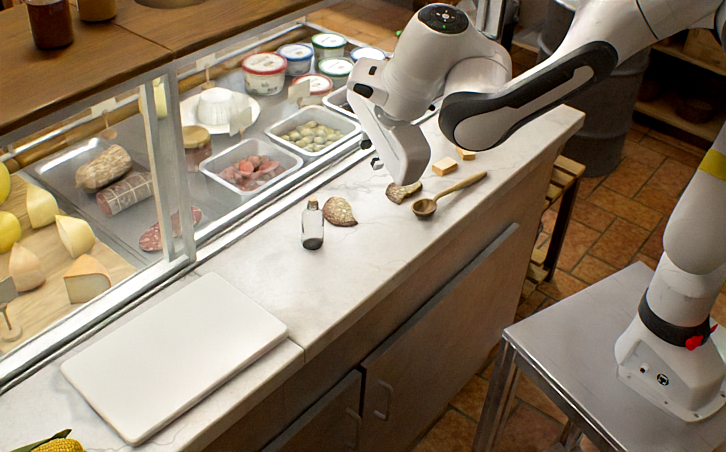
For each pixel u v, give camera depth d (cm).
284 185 138.8
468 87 97.3
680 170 317.6
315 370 126.7
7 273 127.0
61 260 130.7
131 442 92.6
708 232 96.0
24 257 120.9
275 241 128.7
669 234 100.3
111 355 103.8
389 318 142.6
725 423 114.8
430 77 101.8
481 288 173.7
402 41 101.0
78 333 107.4
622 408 117.2
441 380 181.0
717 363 115.9
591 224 282.5
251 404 103.4
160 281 117.8
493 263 172.7
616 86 281.6
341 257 126.1
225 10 107.6
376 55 195.7
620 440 112.0
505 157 154.1
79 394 99.6
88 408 97.8
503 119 95.6
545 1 419.1
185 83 186.7
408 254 127.6
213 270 121.9
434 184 144.8
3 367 102.0
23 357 101.6
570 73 90.0
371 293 119.6
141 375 101.2
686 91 359.8
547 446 199.6
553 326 132.0
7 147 159.7
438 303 154.5
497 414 142.0
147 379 100.7
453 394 195.7
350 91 120.4
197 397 99.1
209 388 100.5
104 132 167.7
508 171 149.9
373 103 115.2
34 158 158.1
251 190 146.1
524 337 129.5
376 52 197.2
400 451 180.8
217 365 103.6
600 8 88.3
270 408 119.5
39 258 130.7
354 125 162.4
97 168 146.5
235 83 191.2
